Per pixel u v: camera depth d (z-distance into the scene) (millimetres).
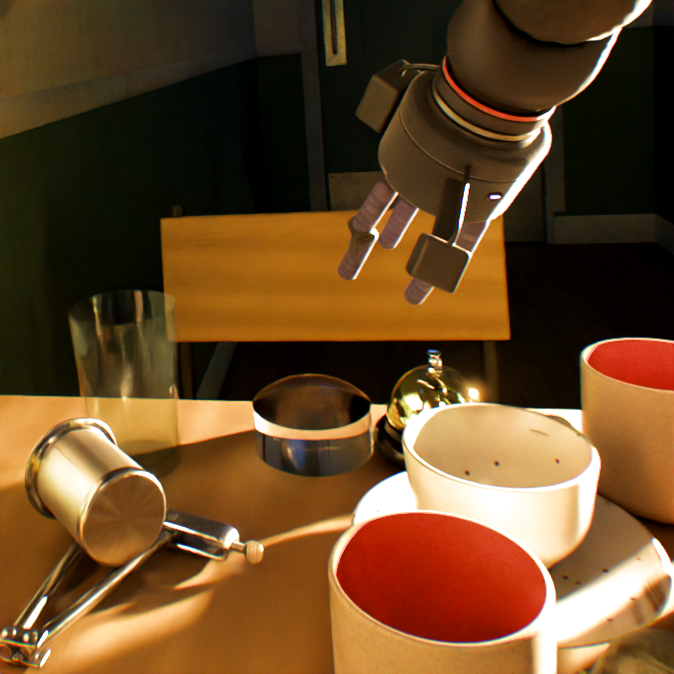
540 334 2576
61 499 439
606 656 304
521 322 2690
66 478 442
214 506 498
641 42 3369
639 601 366
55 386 1148
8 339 1006
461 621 343
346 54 3663
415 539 343
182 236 962
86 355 1280
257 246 942
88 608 405
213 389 2265
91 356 1303
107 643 391
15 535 485
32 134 1116
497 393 889
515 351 2463
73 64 1295
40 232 1125
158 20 1885
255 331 943
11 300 1021
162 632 395
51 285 1154
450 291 409
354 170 3726
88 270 1312
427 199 462
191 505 501
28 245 1082
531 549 373
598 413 458
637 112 3409
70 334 1217
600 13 366
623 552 402
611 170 3465
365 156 3706
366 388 2299
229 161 2808
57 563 438
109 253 1425
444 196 439
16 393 1020
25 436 610
